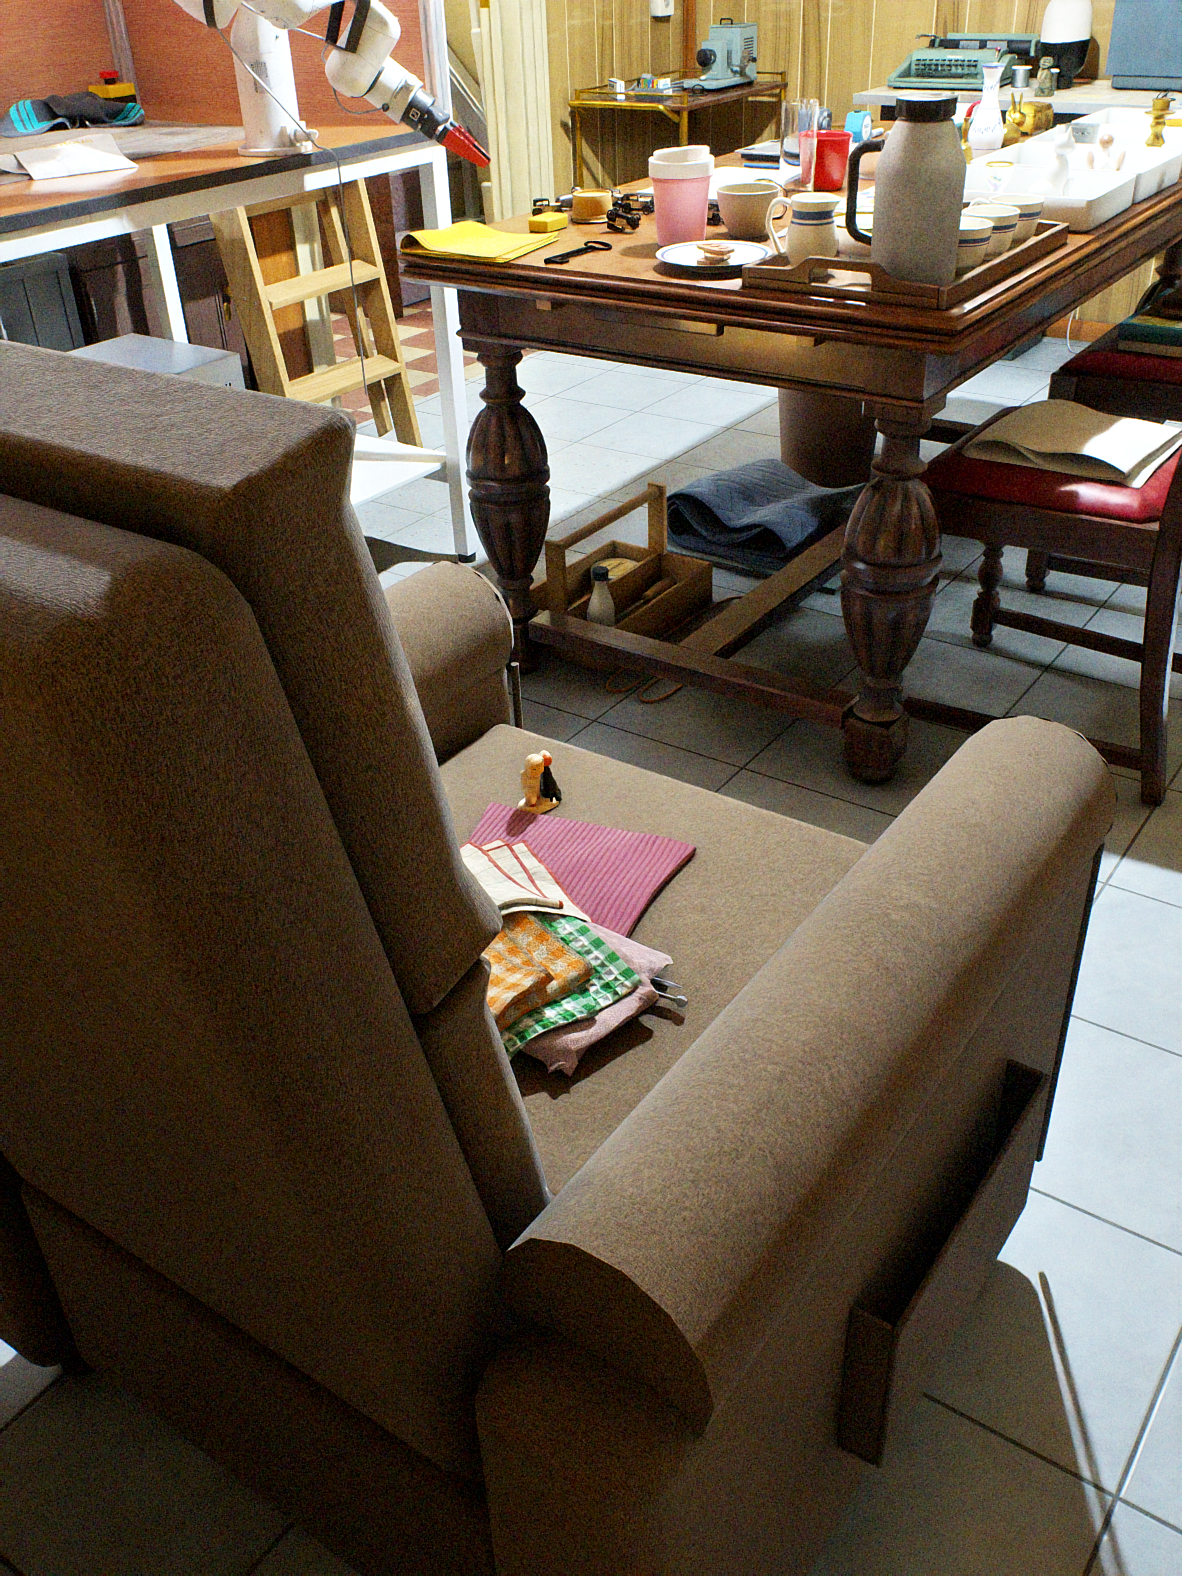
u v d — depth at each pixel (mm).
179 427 551
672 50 4679
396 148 2568
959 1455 1300
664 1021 1141
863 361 1927
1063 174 2193
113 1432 1351
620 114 4547
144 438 549
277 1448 1102
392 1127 685
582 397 4106
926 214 1784
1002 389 4026
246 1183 731
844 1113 869
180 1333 1110
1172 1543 1225
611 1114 1056
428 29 2549
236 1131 676
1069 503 2052
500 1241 860
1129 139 2726
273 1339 968
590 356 2183
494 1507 844
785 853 1334
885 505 2007
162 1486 1303
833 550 2786
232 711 517
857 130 2904
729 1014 938
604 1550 779
